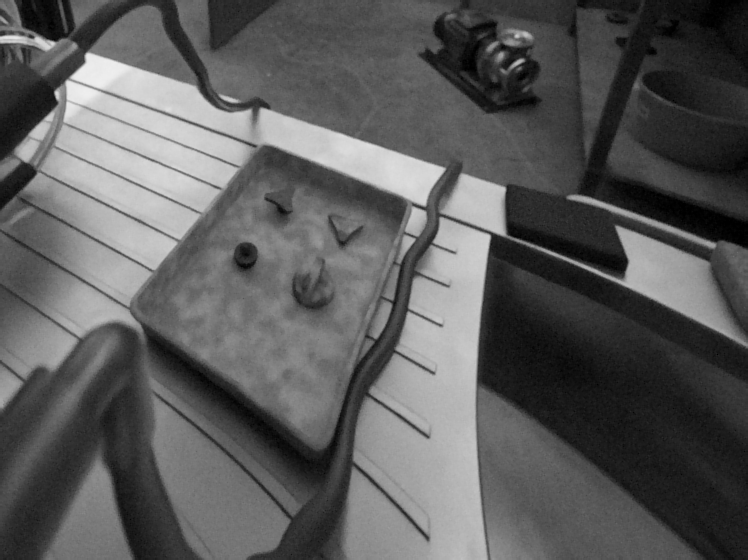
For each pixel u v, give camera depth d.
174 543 0.211
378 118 2.083
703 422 0.543
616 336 0.547
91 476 0.395
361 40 2.674
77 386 0.140
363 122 2.063
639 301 0.508
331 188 0.614
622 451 0.602
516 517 0.589
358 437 0.403
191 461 0.395
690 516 0.593
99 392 0.142
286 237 0.559
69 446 0.130
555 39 2.625
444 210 0.586
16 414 0.132
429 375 0.437
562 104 2.135
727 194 1.517
